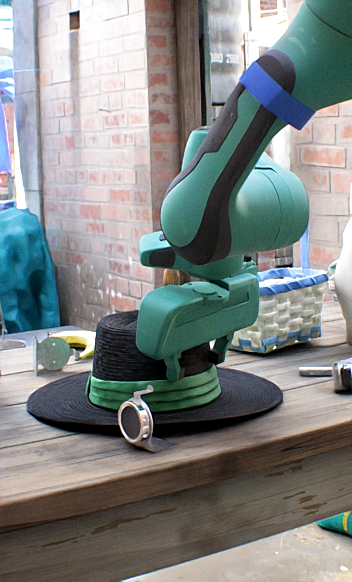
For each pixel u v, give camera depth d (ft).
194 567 10.180
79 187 16.569
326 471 4.185
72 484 3.354
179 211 3.457
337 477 4.226
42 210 17.847
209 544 3.877
